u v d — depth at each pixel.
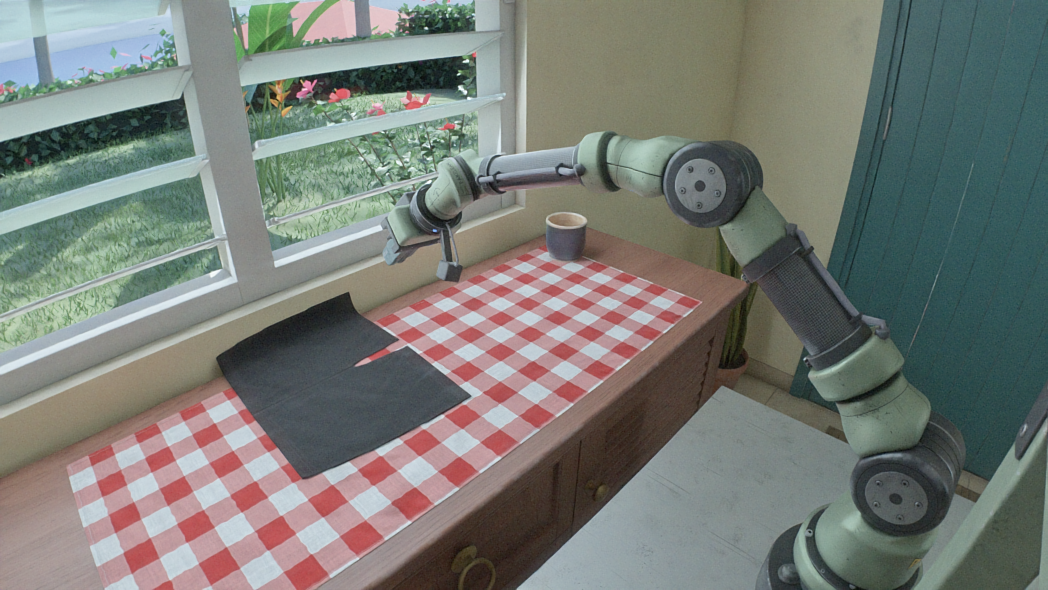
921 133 1.458
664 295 1.016
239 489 0.606
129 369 0.709
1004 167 1.314
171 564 0.507
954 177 1.429
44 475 0.594
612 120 1.357
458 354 0.854
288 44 3.933
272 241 3.409
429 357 0.847
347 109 2.496
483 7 1.042
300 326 0.897
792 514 0.636
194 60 0.667
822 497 0.656
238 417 0.717
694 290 1.034
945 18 1.291
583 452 0.802
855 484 0.421
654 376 0.841
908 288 1.641
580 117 1.260
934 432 0.400
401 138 5.908
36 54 7.855
